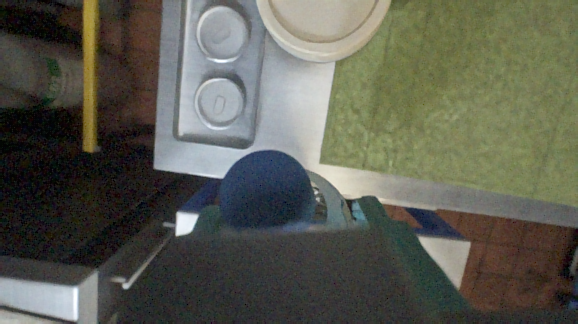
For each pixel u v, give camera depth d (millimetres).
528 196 373
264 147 368
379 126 357
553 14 330
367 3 192
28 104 777
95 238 524
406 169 367
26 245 463
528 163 364
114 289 524
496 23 332
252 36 336
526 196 373
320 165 372
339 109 353
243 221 99
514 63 341
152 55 1209
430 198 379
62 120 1212
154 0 1168
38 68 759
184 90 349
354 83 347
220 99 348
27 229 506
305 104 357
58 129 1268
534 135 357
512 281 1399
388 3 188
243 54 340
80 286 393
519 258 1375
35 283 387
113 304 528
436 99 350
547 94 347
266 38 342
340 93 350
